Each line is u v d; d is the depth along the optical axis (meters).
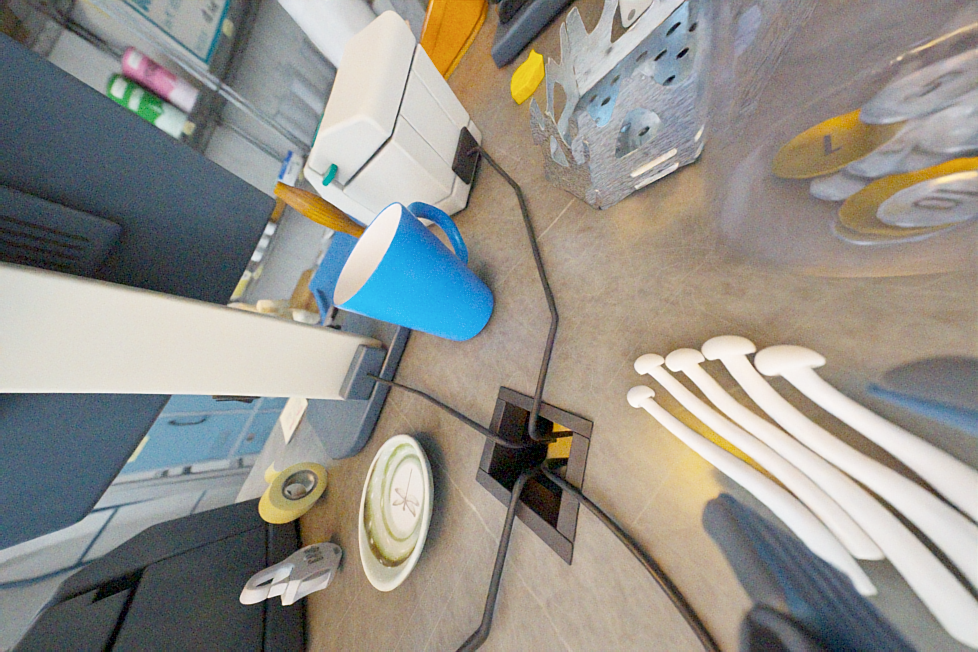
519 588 0.150
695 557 0.112
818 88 0.137
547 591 0.141
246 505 0.341
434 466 0.219
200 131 1.726
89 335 0.201
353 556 0.252
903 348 0.099
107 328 0.205
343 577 0.251
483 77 0.399
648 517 0.123
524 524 0.157
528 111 0.293
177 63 1.471
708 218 0.144
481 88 0.394
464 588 0.171
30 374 0.193
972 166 0.102
